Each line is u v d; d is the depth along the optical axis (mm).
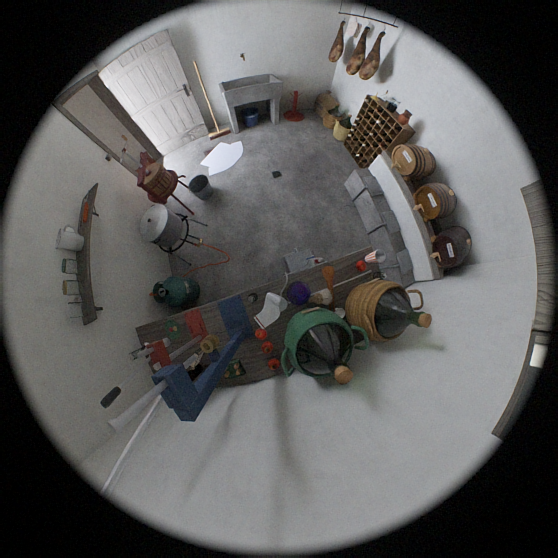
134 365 735
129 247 1061
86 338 428
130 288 982
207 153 1844
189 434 420
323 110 1718
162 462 208
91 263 603
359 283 894
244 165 1826
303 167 1829
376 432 264
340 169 1837
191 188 1607
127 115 744
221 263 1738
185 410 214
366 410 378
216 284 1723
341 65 843
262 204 1787
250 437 408
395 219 1398
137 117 871
